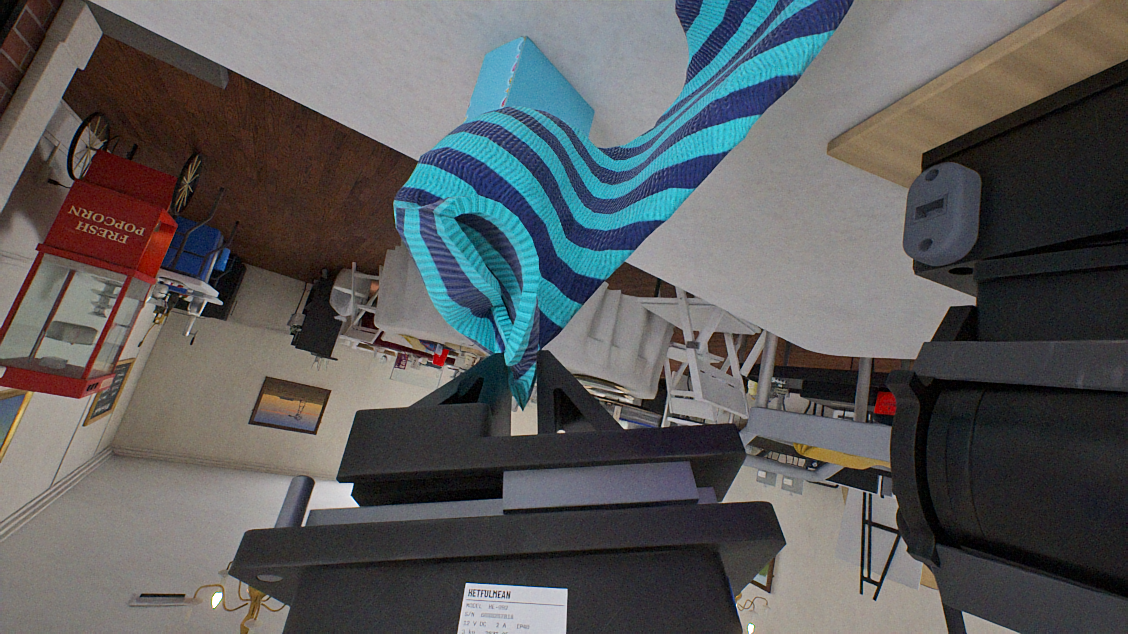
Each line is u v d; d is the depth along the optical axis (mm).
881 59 202
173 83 1993
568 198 186
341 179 2613
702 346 1618
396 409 107
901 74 207
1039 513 141
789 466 1172
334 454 7794
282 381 7417
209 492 5816
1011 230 189
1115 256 161
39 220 2723
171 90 2063
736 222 379
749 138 274
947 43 188
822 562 5145
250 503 5800
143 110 2361
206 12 286
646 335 2115
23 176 2433
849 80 217
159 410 6631
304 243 4606
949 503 163
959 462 159
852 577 4873
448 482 105
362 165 2346
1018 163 194
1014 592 153
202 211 4345
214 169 3015
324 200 3072
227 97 1995
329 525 89
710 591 82
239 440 7111
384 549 86
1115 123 167
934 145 231
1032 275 181
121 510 4730
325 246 4494
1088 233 165
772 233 382
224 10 280
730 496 6300
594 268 173
